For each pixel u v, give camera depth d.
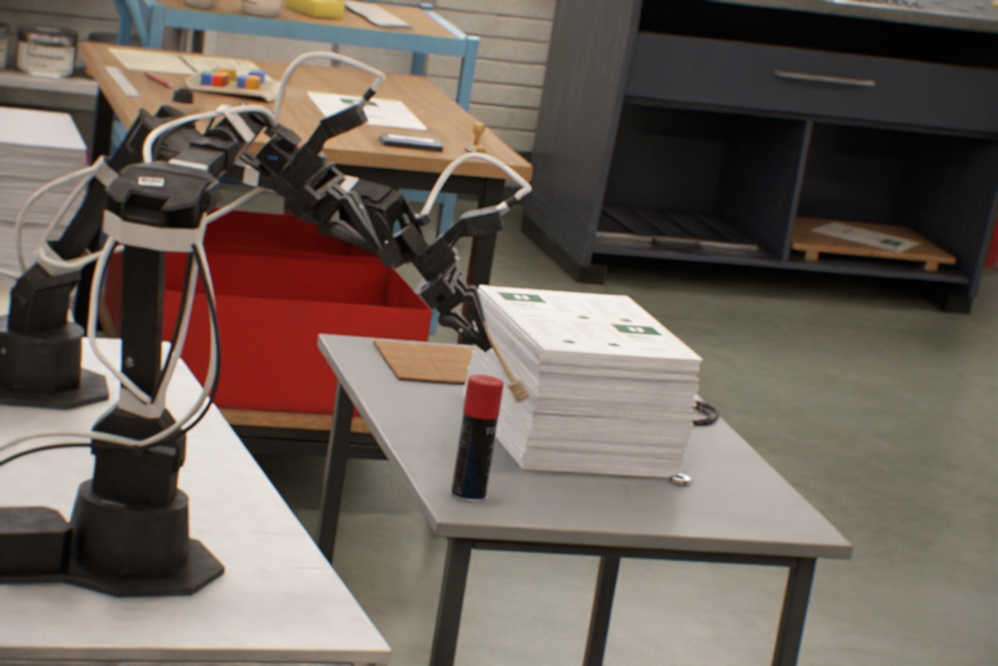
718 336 7.532
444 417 3.486
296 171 3.092
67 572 2.880
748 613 5.343
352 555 5.334
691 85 7.786
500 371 3.443
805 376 7.240
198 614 2.842
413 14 6.628
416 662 4.833
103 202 3.434
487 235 5.409
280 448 5.439
